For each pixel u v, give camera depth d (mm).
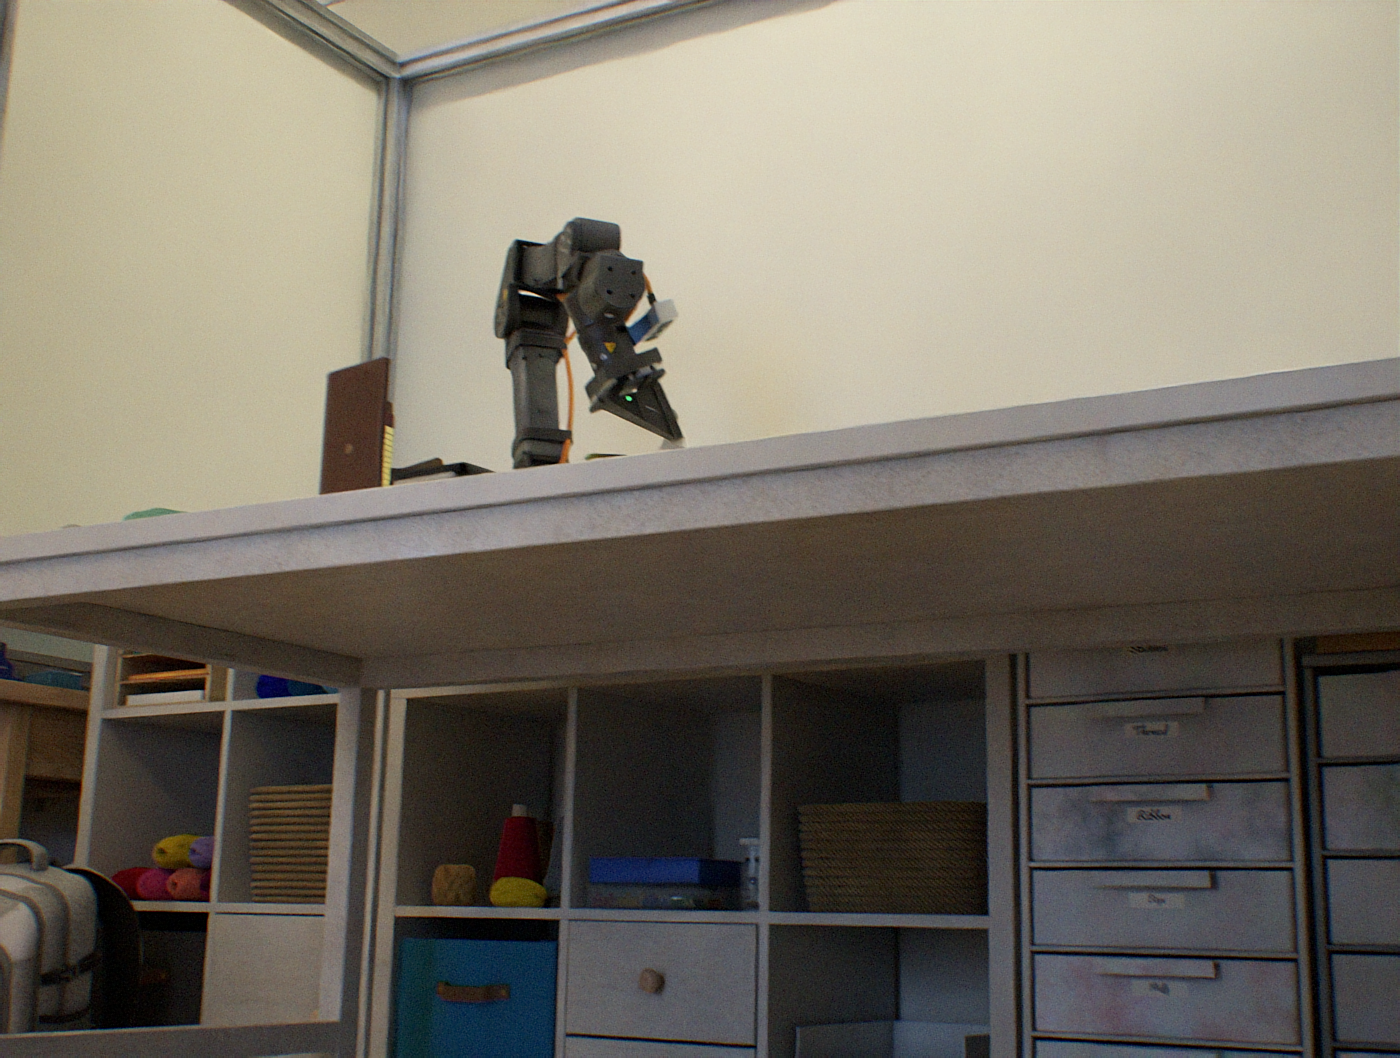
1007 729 2374
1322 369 1312
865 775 2801
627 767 2876
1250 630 2045
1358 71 2164
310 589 2140
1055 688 2344
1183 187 2247
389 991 2873
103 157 2417
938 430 1459
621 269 2056
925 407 2367
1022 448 1430
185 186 2544
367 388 2047
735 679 2663
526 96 2827
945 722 2876
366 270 2873
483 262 2804
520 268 2339
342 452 2058
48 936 2866
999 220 2367
